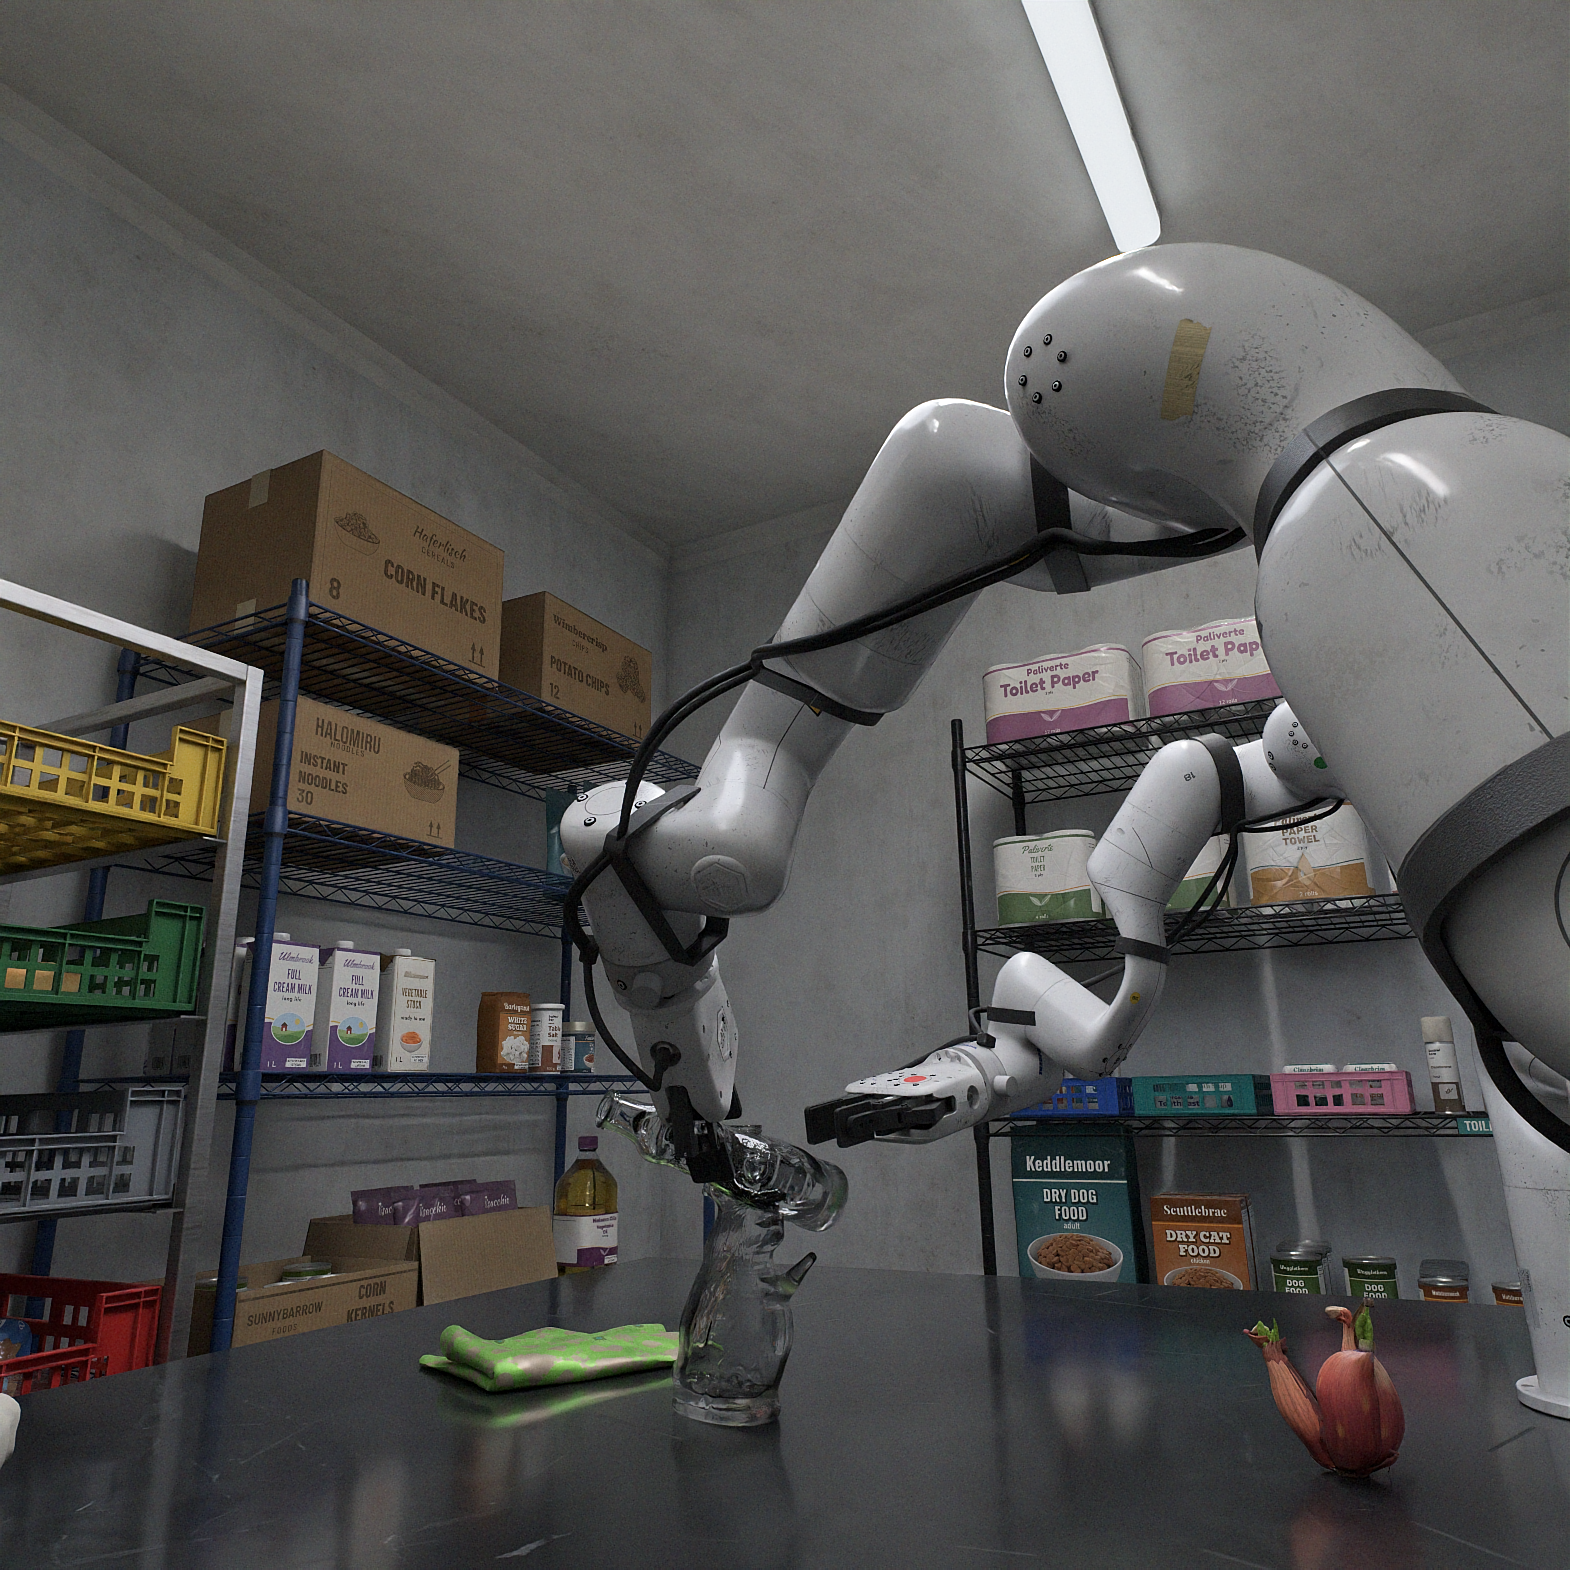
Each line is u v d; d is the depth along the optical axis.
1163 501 0.504
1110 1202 2.217
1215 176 2.200
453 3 1.827
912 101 2.020
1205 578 2.830
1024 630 3.032
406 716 2.613
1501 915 0.275
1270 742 1.028
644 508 3.373
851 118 2.051
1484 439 0.300
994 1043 1.117
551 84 1.973
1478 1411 0.861
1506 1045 0.870
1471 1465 0.739
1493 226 2.347
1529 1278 0.888
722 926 0.761
